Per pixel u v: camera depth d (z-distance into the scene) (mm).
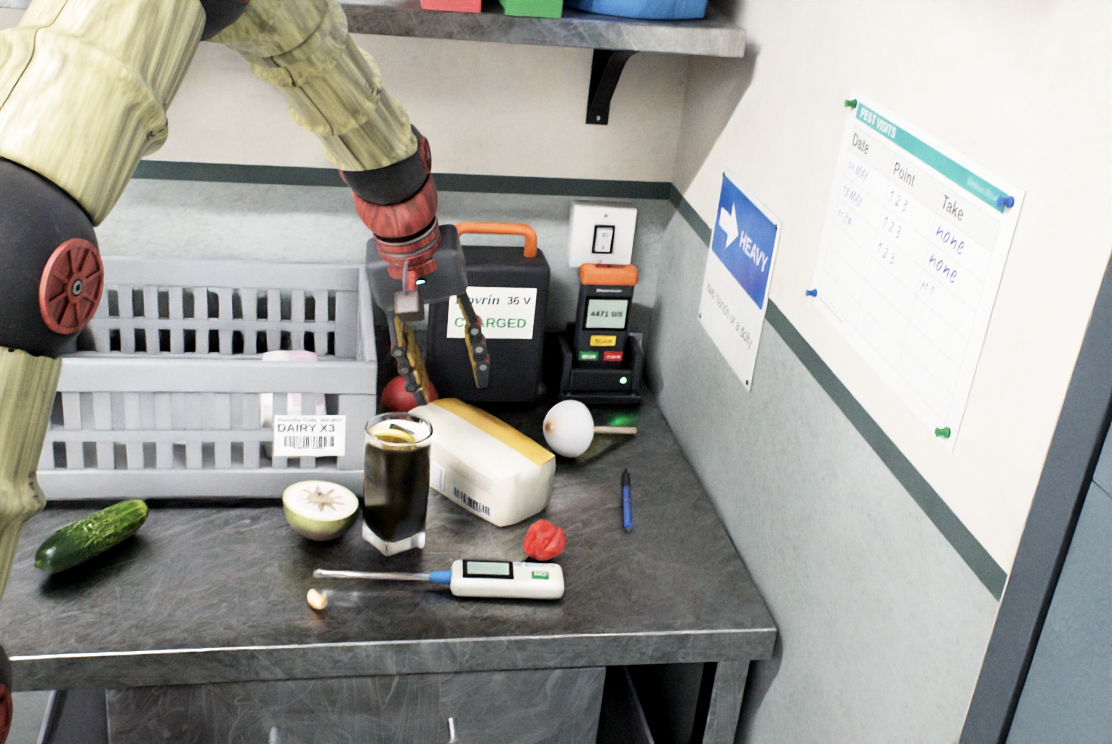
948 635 942
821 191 1179
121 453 1401
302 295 1563
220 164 1543
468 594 1225
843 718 1121
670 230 1661
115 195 650
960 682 925
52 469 1297
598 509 1404
